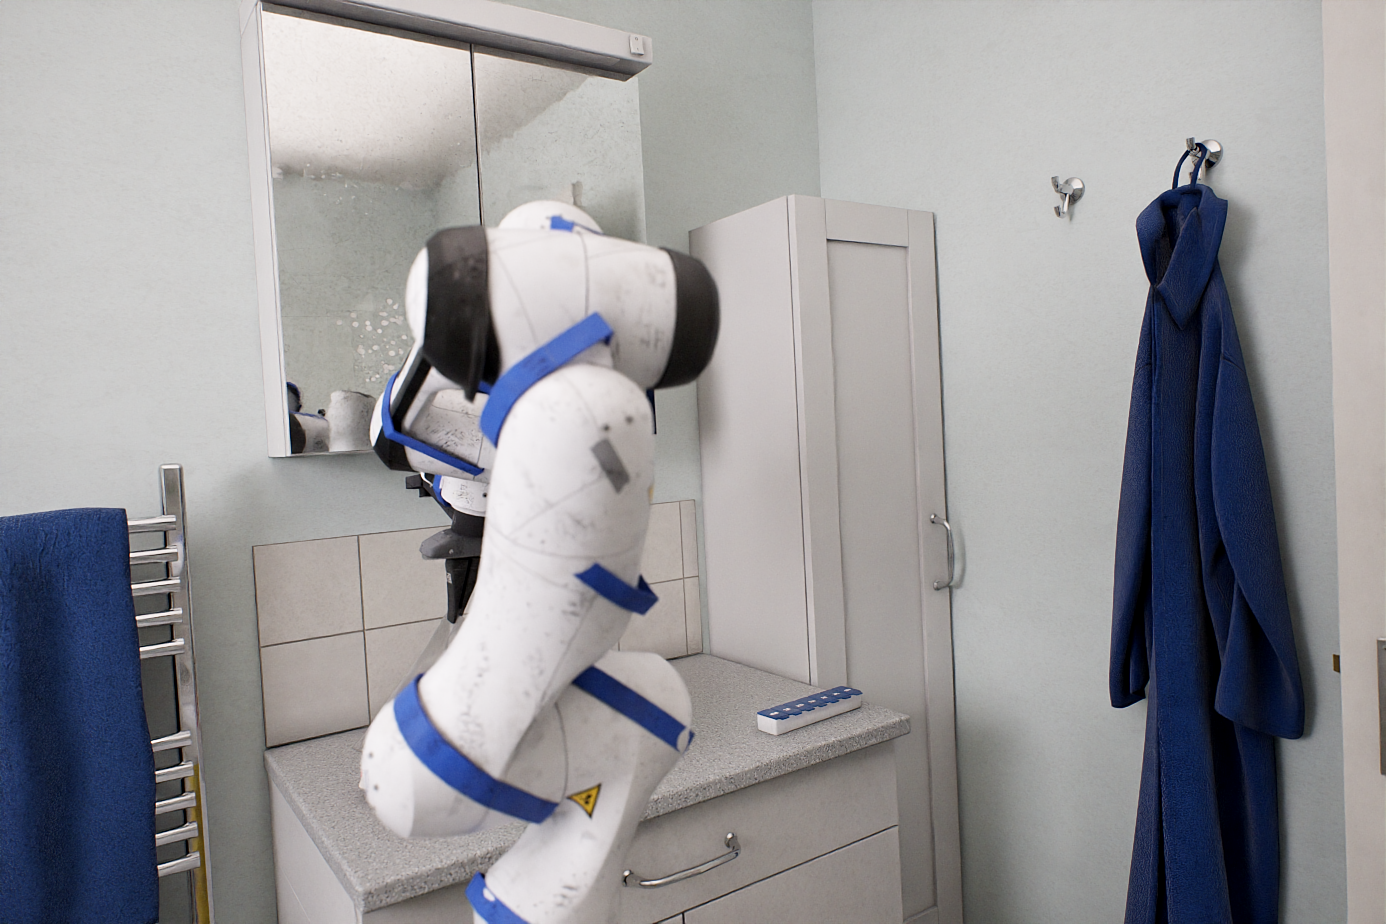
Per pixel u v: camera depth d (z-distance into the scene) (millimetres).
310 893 1177
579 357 605
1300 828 1309
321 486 1443
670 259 652
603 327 603
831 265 1629
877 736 1358
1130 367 1474
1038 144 1585
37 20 1239
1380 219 1008
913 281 1736
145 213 1309
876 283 1692
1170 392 1292
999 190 1655
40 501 1240
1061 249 1562
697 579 1837
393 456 959
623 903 1149
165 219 1323
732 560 1778
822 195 2031
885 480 1704
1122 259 1474
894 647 1717
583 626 615
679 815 1197
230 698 1370
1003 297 1662
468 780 628
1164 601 1286
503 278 595
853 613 1658
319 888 1128
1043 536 1625
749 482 1719
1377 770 1040
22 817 1121
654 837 1175
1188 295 1297
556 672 623
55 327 1250
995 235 1668
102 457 1280
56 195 1251
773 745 1296
